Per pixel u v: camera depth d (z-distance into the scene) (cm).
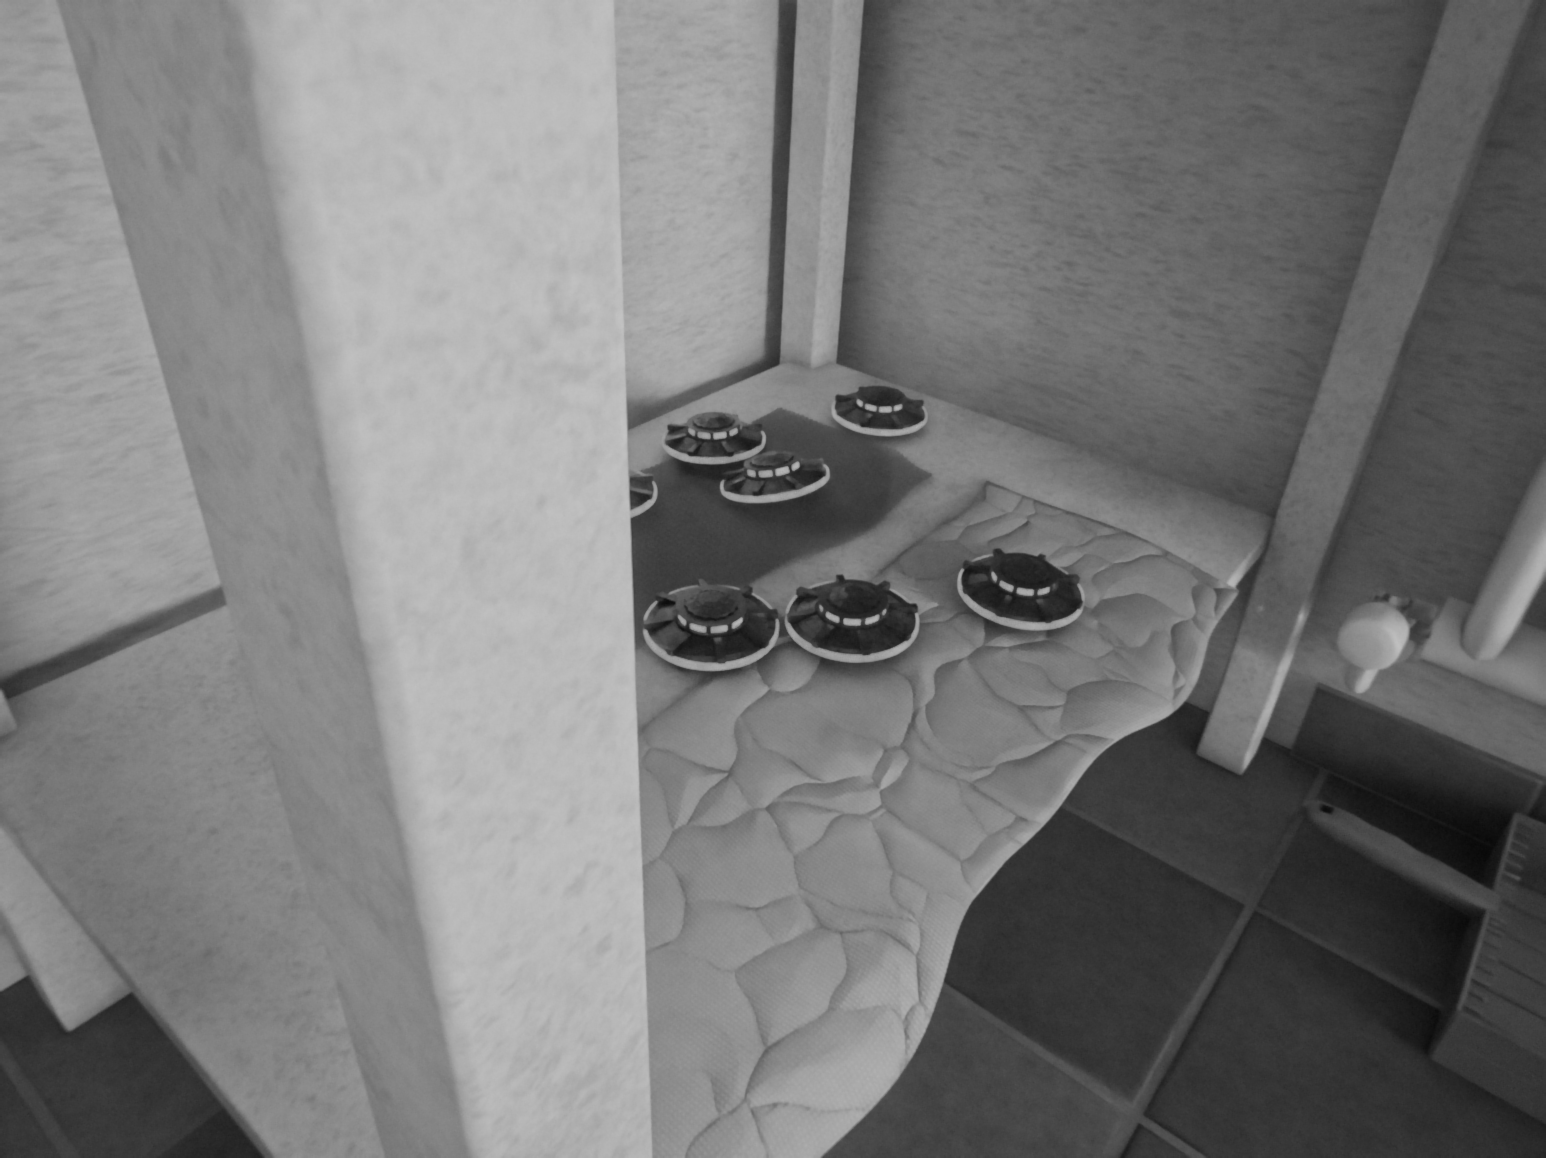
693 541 73.4
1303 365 78.1
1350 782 87.8
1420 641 70.8
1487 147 66.0
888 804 53.3
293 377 10.3
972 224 90.7
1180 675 63.3
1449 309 70.7
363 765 13.2
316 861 16.2
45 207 52.9
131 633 64.5
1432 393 73.4
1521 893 78.2
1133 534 77.2
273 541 12.2
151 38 9.4
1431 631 70.6
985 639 65.4
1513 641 67.0
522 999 16.4
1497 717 79.0
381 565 11.3
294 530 11.7
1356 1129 62.8
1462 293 69.9
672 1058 41.3
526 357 11.7
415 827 13.2
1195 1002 69.8
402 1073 18.0
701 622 61.5
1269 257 76.7
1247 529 78.6
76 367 56.6
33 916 59.7
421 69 9.5
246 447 11.7
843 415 89.0
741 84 87.6
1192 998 69.9
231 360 11.0
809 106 88.9
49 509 58.2
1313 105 71.1
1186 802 85.1
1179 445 86.7
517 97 10.4
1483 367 70.8
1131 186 80.9
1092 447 91.9
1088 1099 63.7
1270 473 82.8
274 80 8.7
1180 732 92.3
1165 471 88.4
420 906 14.1
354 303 9.9
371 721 12.5
